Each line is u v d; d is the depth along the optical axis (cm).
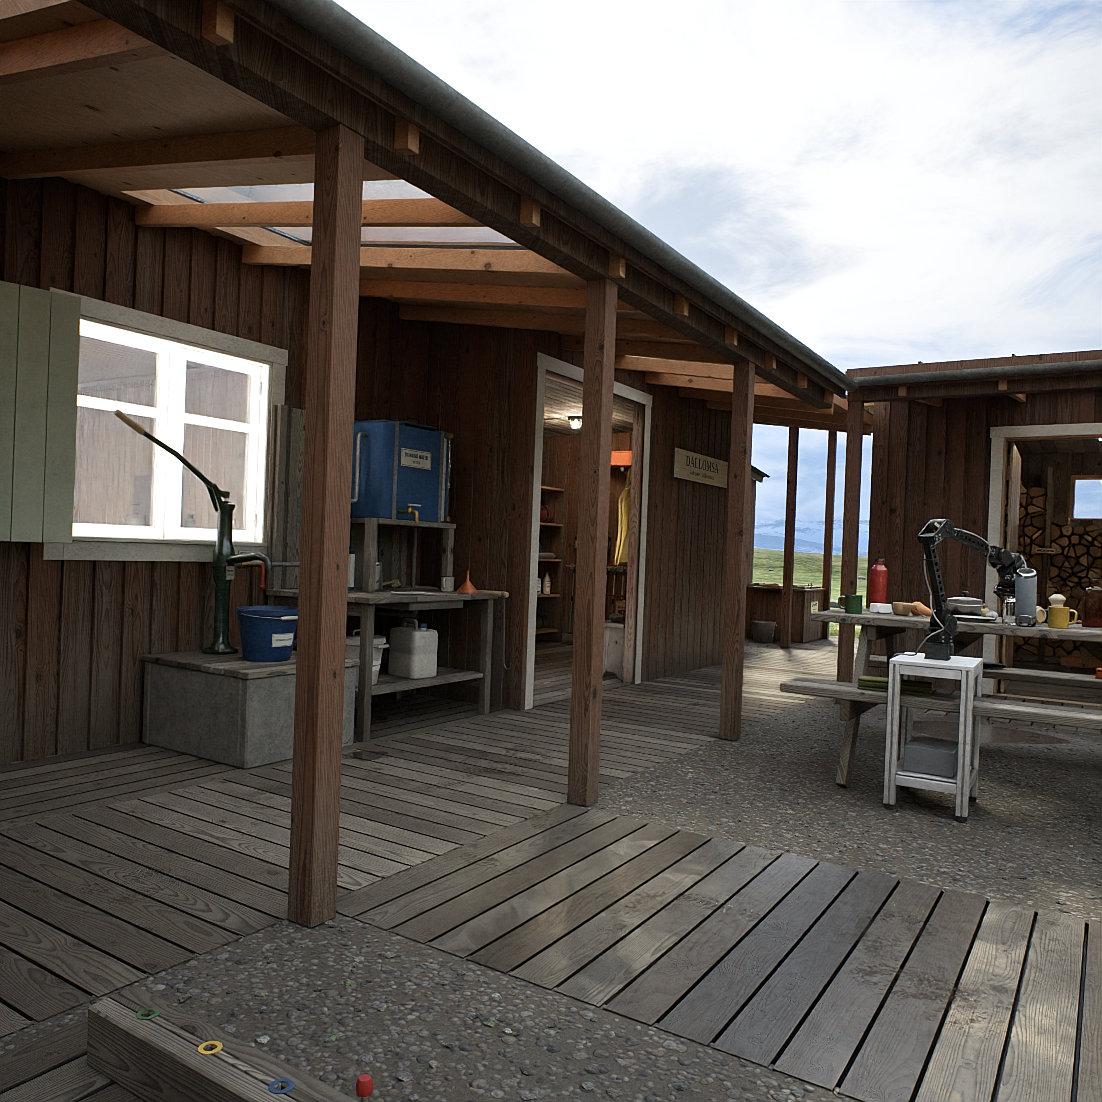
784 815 337.7
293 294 486.6
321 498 222.8
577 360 579.7
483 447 556.3
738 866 280.0
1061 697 679.4
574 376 575.9
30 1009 179.5
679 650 734.7
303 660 225.5
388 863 270.8
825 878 272.1
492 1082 161.8
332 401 222.6
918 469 713.0
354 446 499.9
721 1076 166.4
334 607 225.8
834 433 1114.7
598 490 338.7
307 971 201.1
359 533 528.3
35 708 377.2
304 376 495.3
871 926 237.3
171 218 391.4
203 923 223.3
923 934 233.3
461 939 220.1
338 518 225.8
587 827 314.0
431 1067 165.6
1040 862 294.9
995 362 549.3
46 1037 169.1
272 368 476.4
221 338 447.9
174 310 425.9
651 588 685.8
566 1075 164.9
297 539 488.3
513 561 541.7
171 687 402.8
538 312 498.7
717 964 213.8
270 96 209.2
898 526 720.7
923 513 711.5
